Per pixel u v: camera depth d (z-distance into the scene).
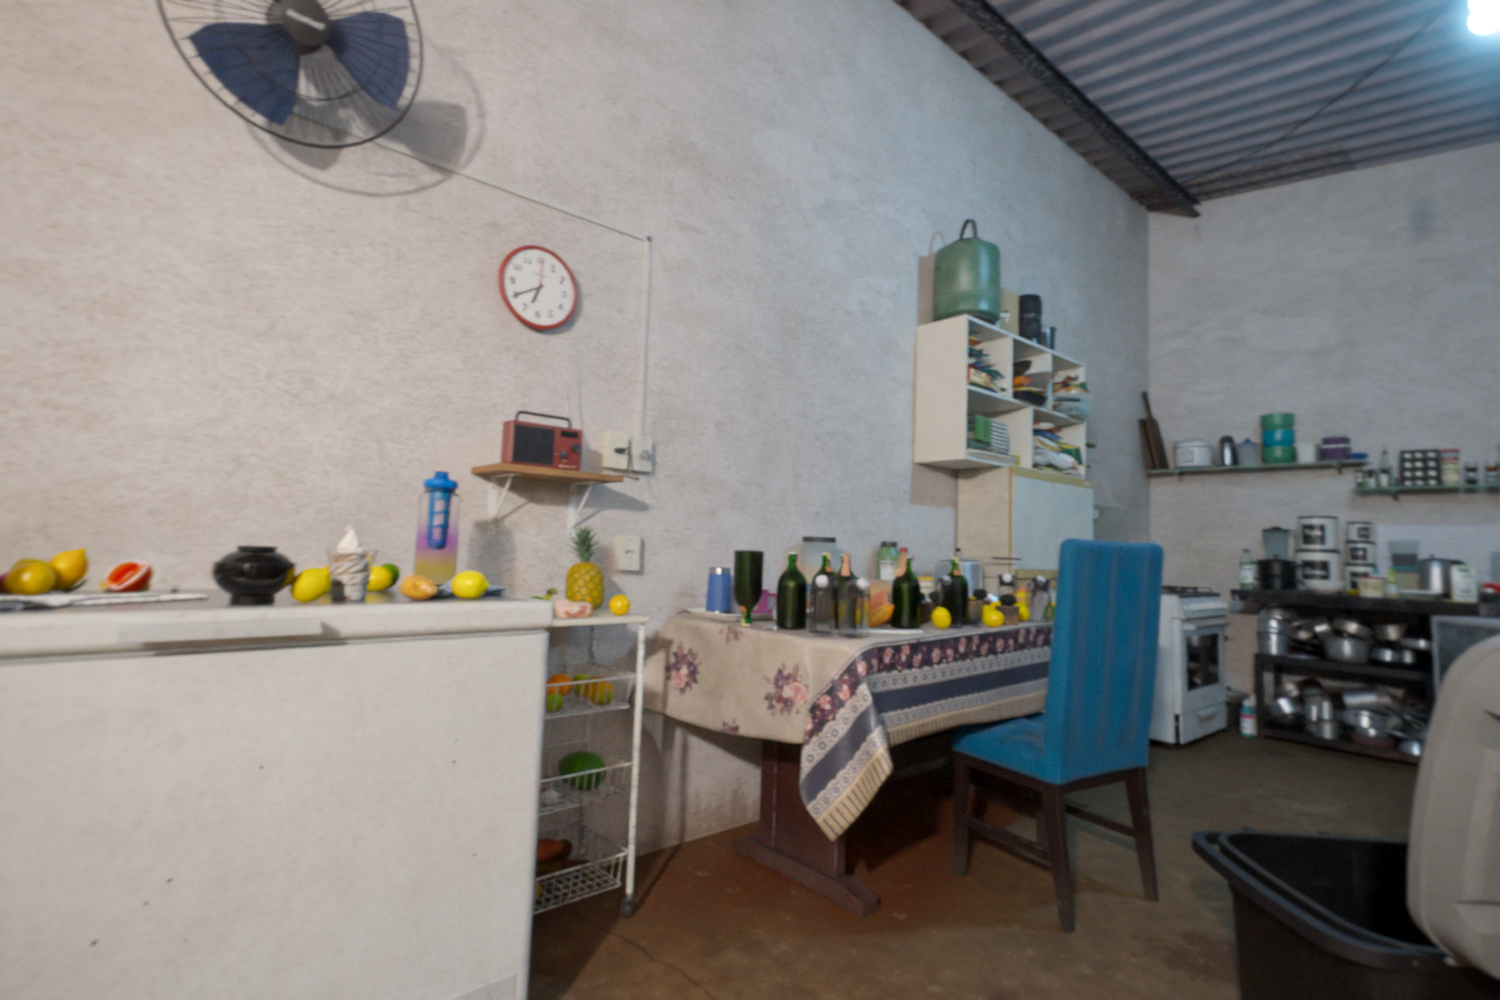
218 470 1.779
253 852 1.229
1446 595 4.120
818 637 2.097
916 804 3.107
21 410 1.566
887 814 2.976
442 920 1.421
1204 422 5.345
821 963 1.893
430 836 1.411
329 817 1.302
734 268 2.894
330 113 1.971
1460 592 3.997
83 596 1.242
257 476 1.830
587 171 2.476
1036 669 2.586
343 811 1.317
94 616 1.111
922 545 3.645
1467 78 3.887
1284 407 4.996
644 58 2.648
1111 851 2.691
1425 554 4.421
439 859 1.421
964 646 2.287
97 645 1.109
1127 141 4.703
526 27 2.352
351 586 1.434
